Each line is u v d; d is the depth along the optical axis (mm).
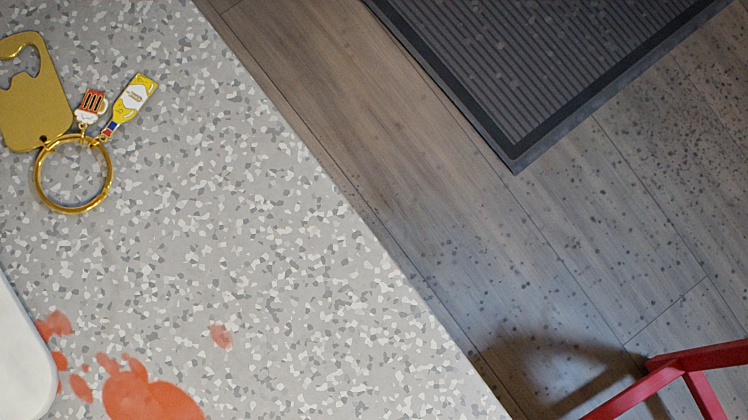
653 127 1301
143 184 312
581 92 1280
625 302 1290
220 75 316
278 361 318
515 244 1270
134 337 311
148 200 313
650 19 1298
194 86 315
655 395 1294
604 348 1285
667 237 1301
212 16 1219
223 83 317
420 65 1254
